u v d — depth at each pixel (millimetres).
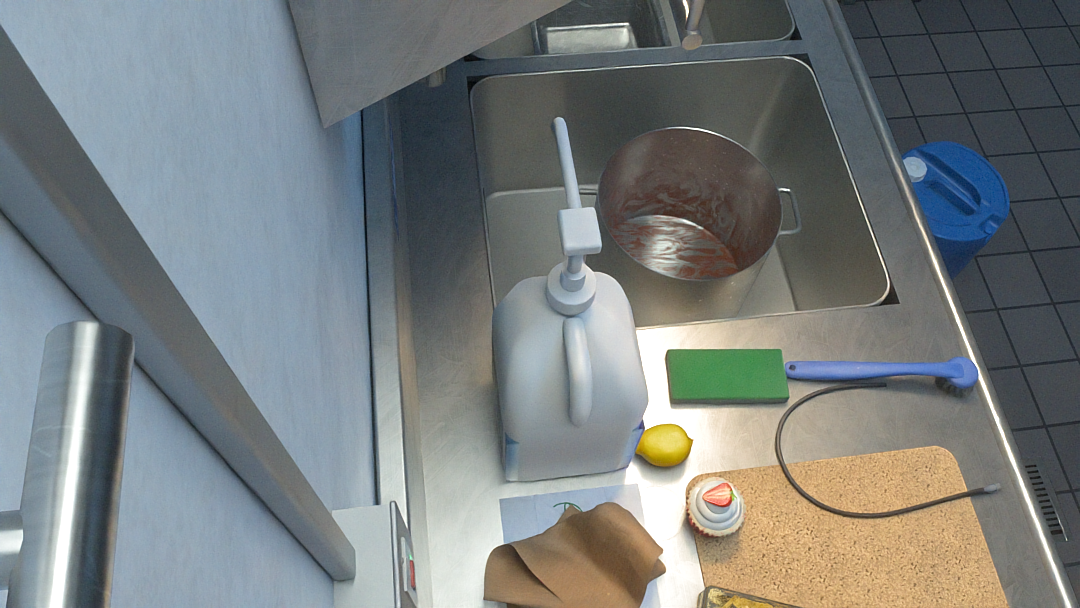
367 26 563
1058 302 2223
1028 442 2035
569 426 873
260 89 437
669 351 1102
